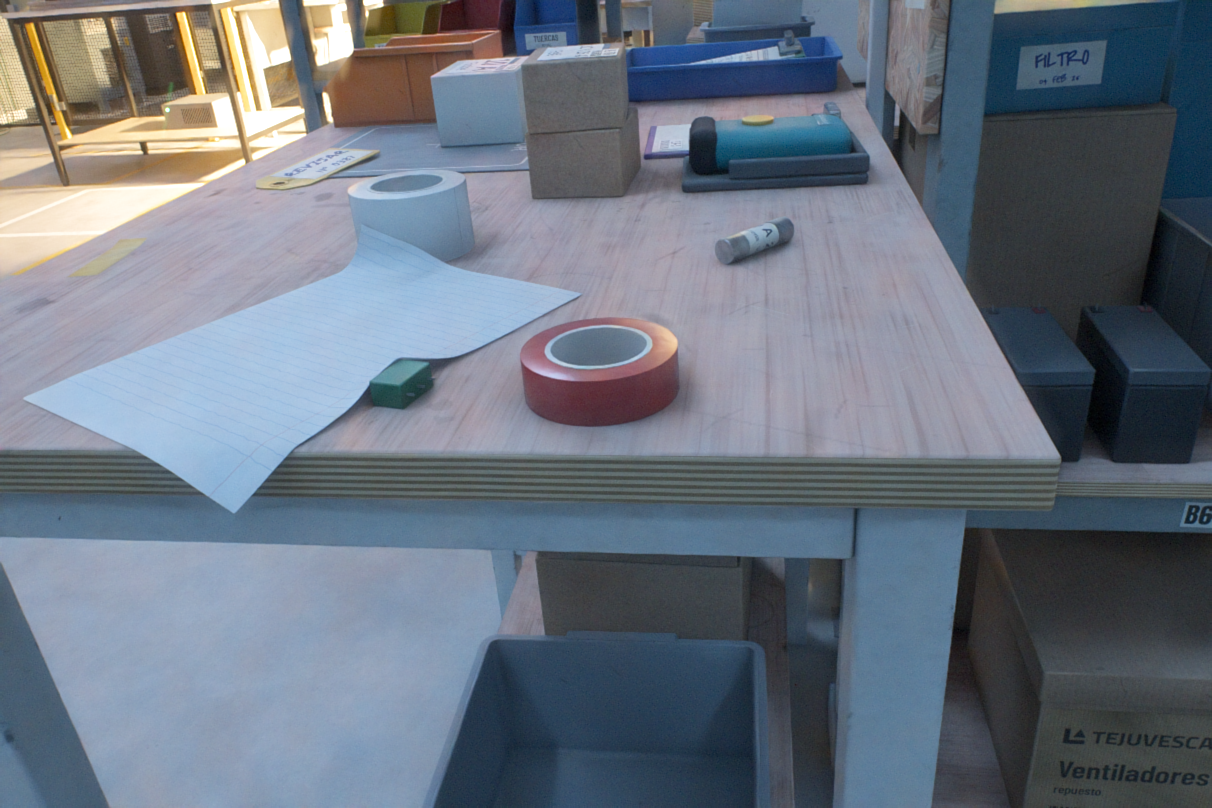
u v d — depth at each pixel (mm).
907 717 405
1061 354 845
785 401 356
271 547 1898
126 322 488
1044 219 1019
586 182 641
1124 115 963
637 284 484
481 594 1713
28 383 425
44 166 5801
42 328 489
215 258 581
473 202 658
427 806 831
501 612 1592
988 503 319
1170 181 1081
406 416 368
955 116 713
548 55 636
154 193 4897
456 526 399
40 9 4779
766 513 374
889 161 678
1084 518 854
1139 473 834
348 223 632
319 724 1454
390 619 1668
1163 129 962
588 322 391
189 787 1362
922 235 522
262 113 5579
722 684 1007
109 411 390
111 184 5178
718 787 1023
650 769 1051
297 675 1556
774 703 1134
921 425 333
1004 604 1101
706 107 925
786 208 589
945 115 714
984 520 870
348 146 867
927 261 484
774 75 949
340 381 399
